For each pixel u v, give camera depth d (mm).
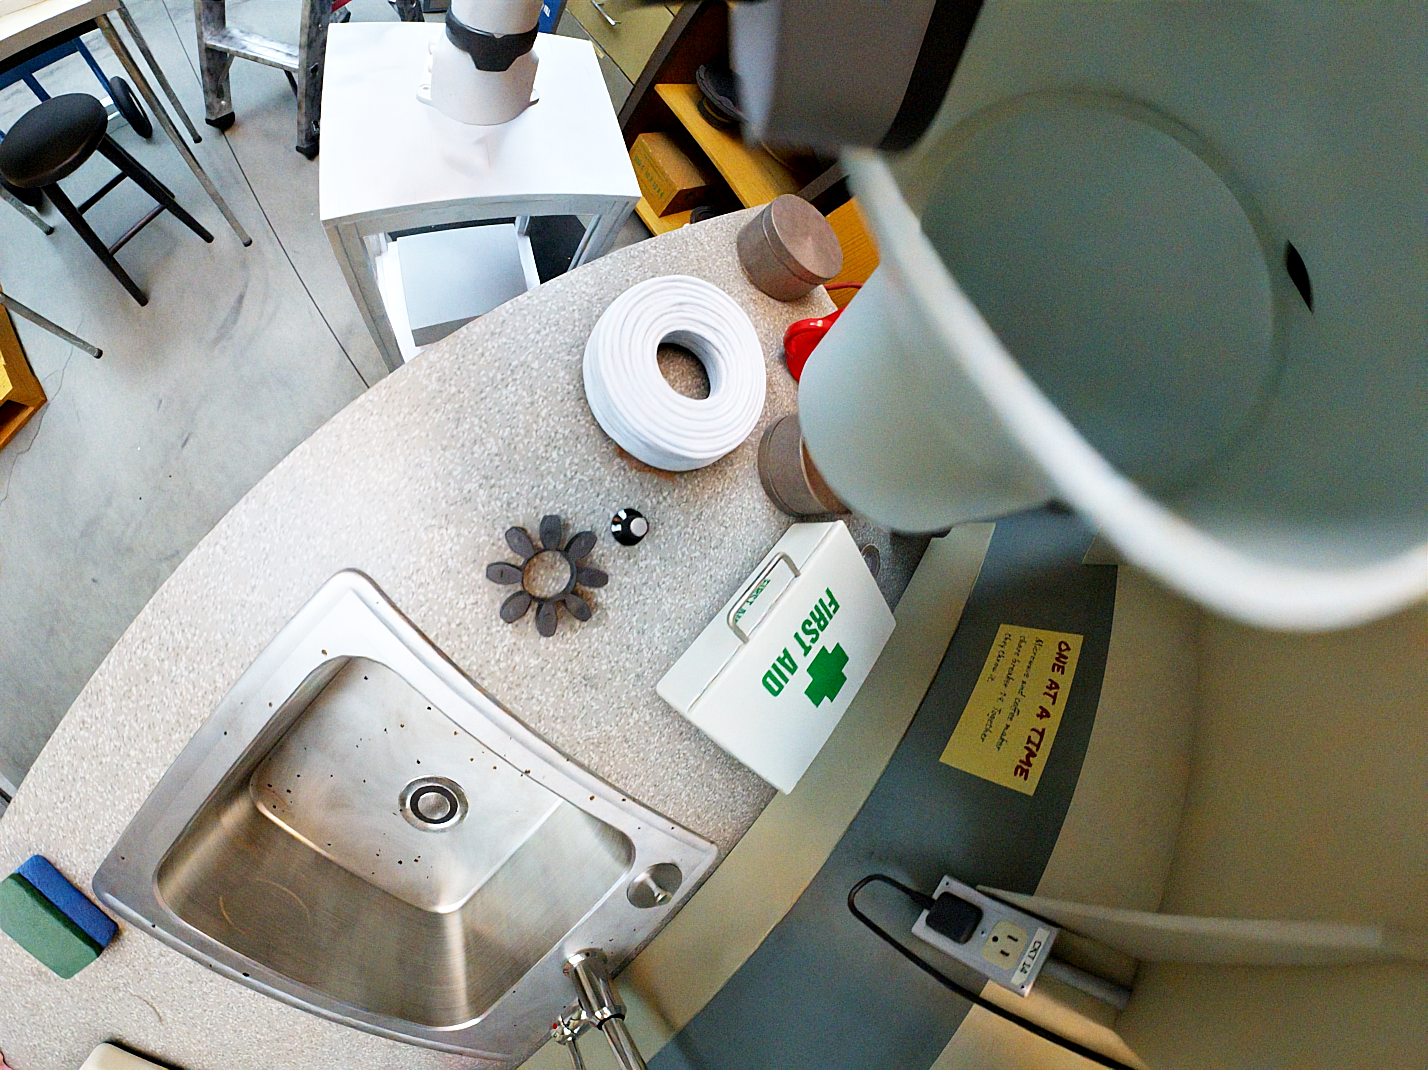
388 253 707
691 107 837
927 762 368
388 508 230
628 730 334
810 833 367
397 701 342
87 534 310
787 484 396
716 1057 192
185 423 498
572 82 413
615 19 609
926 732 398
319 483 199
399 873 305
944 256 72
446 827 351
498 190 377
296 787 254
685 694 315
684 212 1248
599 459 327
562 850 373
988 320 86
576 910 297
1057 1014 115
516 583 285
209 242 458
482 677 266
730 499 404
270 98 441
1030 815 256
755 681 326
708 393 390
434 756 358
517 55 272
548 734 292
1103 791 226
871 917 262
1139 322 51
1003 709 357
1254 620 114
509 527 283
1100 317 60
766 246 381
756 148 979
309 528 195
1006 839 253
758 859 369
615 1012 215
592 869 337
